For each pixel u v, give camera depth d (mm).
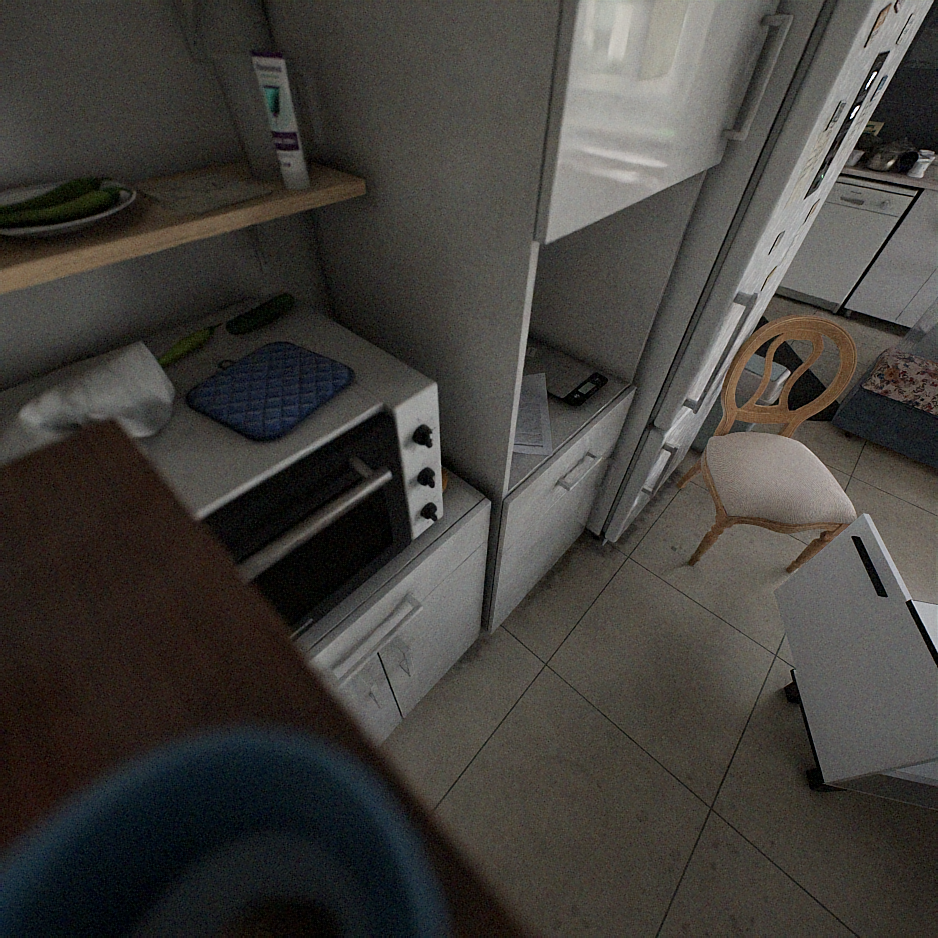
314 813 120
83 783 137
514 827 1245
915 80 2628
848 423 2333
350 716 151
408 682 1189
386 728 1258
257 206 599
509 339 697
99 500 213
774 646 1608
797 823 1260
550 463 1058
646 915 1129
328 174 705
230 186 645
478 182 581
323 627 766
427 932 88
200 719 150
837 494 1539
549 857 1203
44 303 666
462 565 1034
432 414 692
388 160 668
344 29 595
